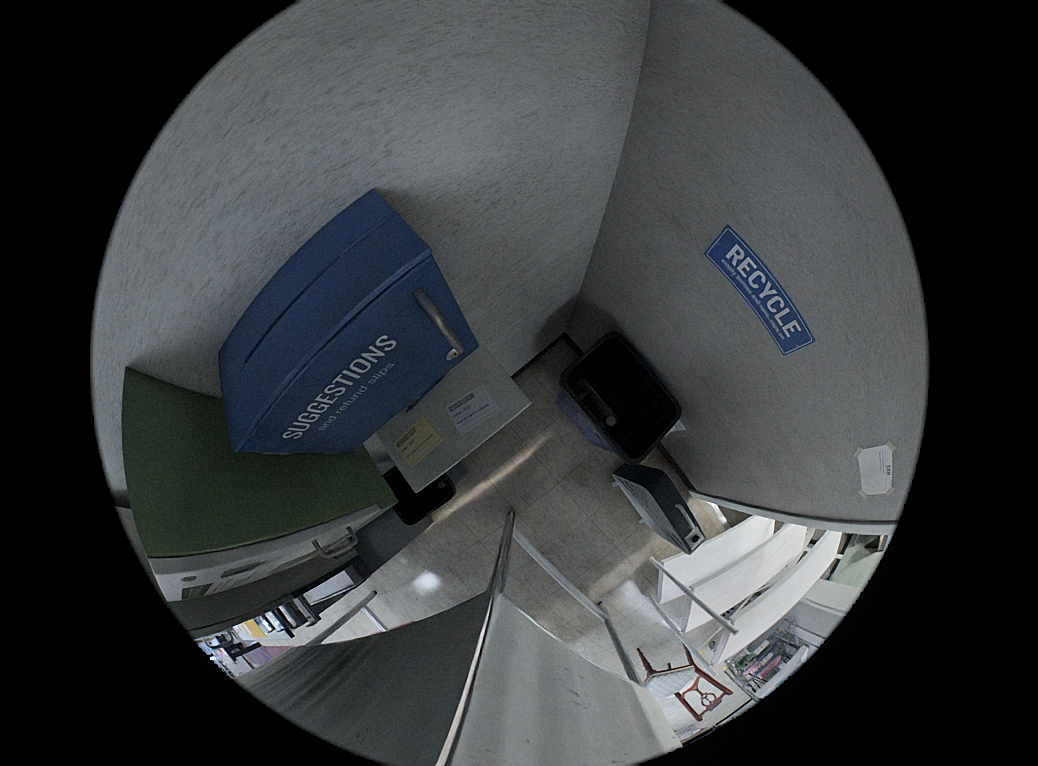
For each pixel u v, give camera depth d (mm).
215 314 161
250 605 170
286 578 349
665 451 1328
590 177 461
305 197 173
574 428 1490
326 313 180
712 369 652
